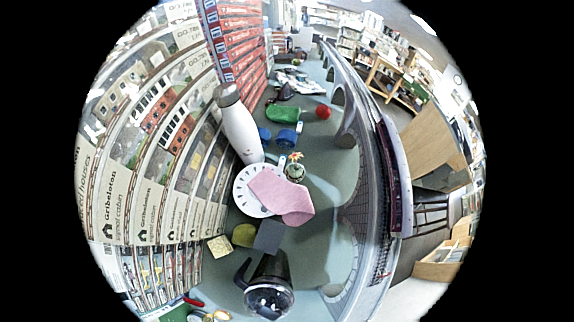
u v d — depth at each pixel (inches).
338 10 47.60
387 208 5.39
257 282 4.09
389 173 5.73
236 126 7.76
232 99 6.00
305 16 19.01
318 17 77.03
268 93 20.73
